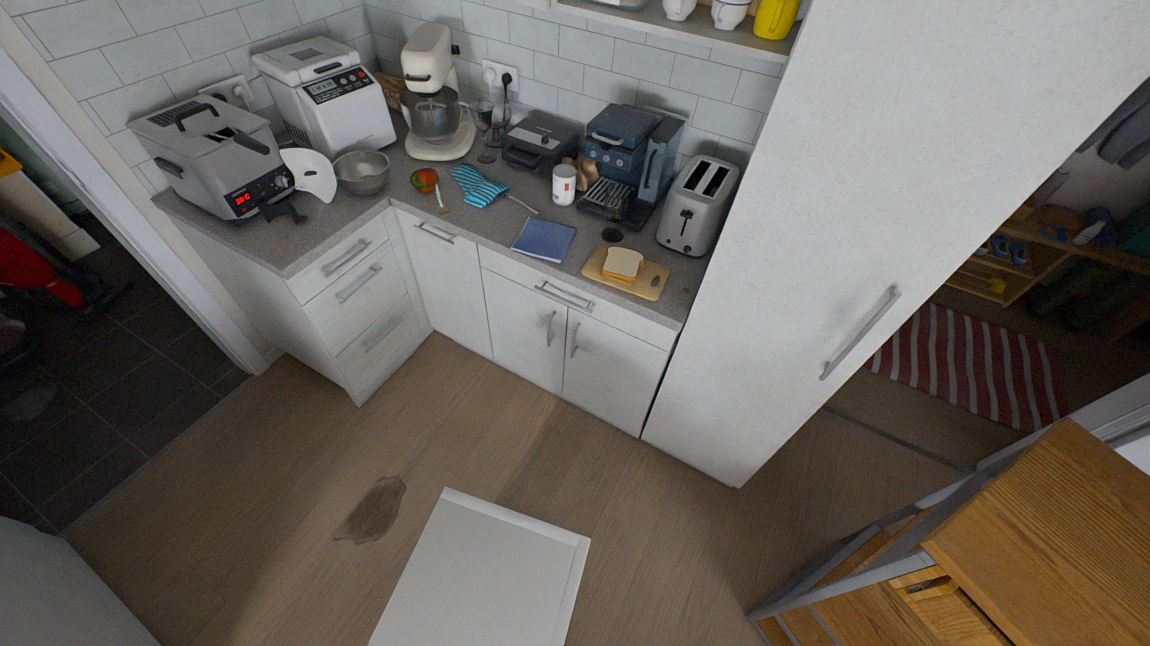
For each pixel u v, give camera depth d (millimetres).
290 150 1364
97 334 2165
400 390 2034
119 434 1852
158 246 1491
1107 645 697
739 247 981
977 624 763
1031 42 569
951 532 796
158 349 2124
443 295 1826
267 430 1888
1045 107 601
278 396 1991
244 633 1445
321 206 1432
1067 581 753
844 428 1999
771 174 842
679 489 1796
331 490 1741
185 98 1403
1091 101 577
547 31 1484
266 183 1349
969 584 754
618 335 1410
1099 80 562
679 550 1653
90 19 1161
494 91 1749
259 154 1299
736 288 1058
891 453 1931
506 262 1455
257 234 1335
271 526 1651
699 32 1005
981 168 678
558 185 1429
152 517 1655
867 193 781
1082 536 800
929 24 605
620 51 1407
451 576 913
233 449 1830
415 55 1388
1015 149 644
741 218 933
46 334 2154
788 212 874
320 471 1787
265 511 1683
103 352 2102
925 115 670
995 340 2354
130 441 1835
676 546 1661
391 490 1749
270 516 1673
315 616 1481
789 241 912
